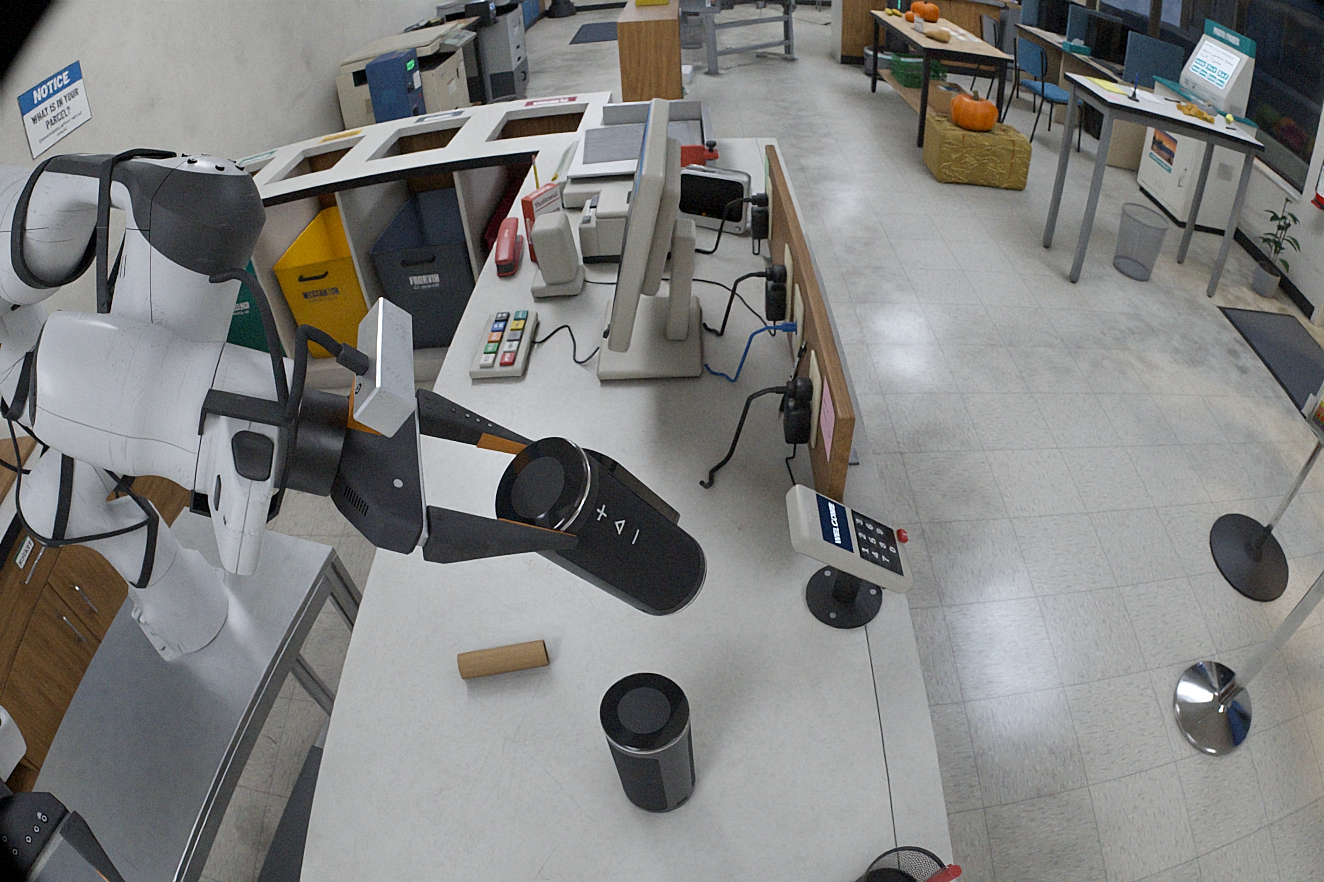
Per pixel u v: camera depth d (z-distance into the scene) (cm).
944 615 189.4
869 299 301.5
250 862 136.2
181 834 64.9
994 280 314.5
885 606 85.7
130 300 32.6
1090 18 435.7
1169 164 369.0
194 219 31.8
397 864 63.0
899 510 217.3
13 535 101.6
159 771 70.9
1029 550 203.2
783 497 99.1
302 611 93.3
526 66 561.5
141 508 73.6
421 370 268.3
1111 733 157.2
